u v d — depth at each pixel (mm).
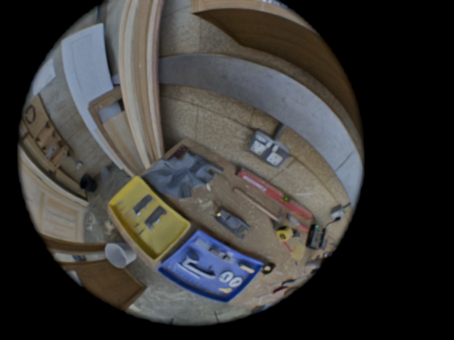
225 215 284
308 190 204
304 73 75
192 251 230
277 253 154
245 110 279
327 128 59
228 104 307
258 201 342
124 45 231
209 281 134
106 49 461
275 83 112
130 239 236
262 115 247
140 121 544
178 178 423
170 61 219
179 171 412
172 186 377
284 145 234
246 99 177
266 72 110
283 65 108
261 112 244
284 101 119
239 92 178
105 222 821
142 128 583
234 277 131
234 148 412
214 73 182
